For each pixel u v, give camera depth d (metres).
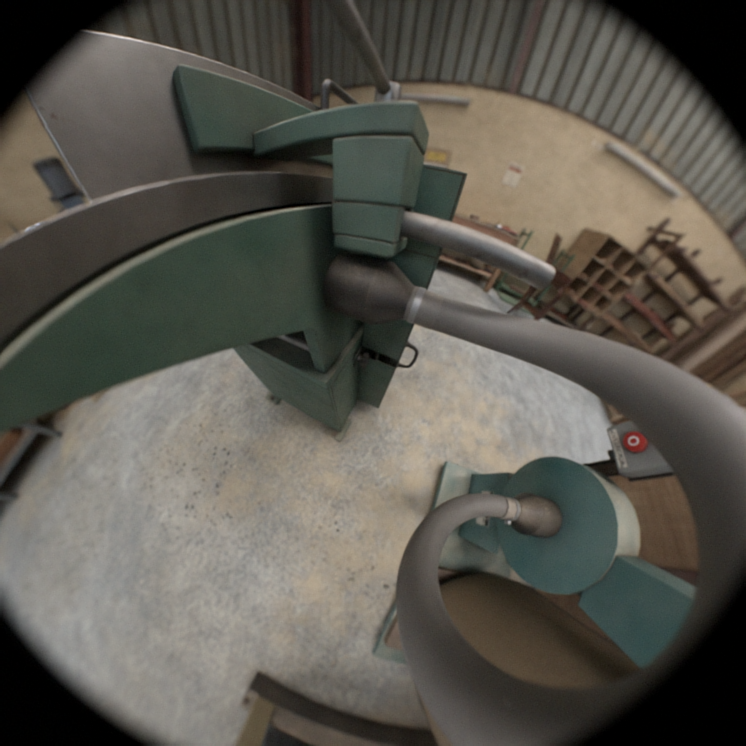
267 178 0.096
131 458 0.473
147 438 0.563
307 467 0.652
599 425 0.813
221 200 0.078
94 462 0.368
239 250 0.087
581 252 1.090
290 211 0.104
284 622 0.255
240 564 0.364
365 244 0.151
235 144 0.074
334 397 0.416
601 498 0.128
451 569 0.370
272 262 0.117
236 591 0.293
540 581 0.129
